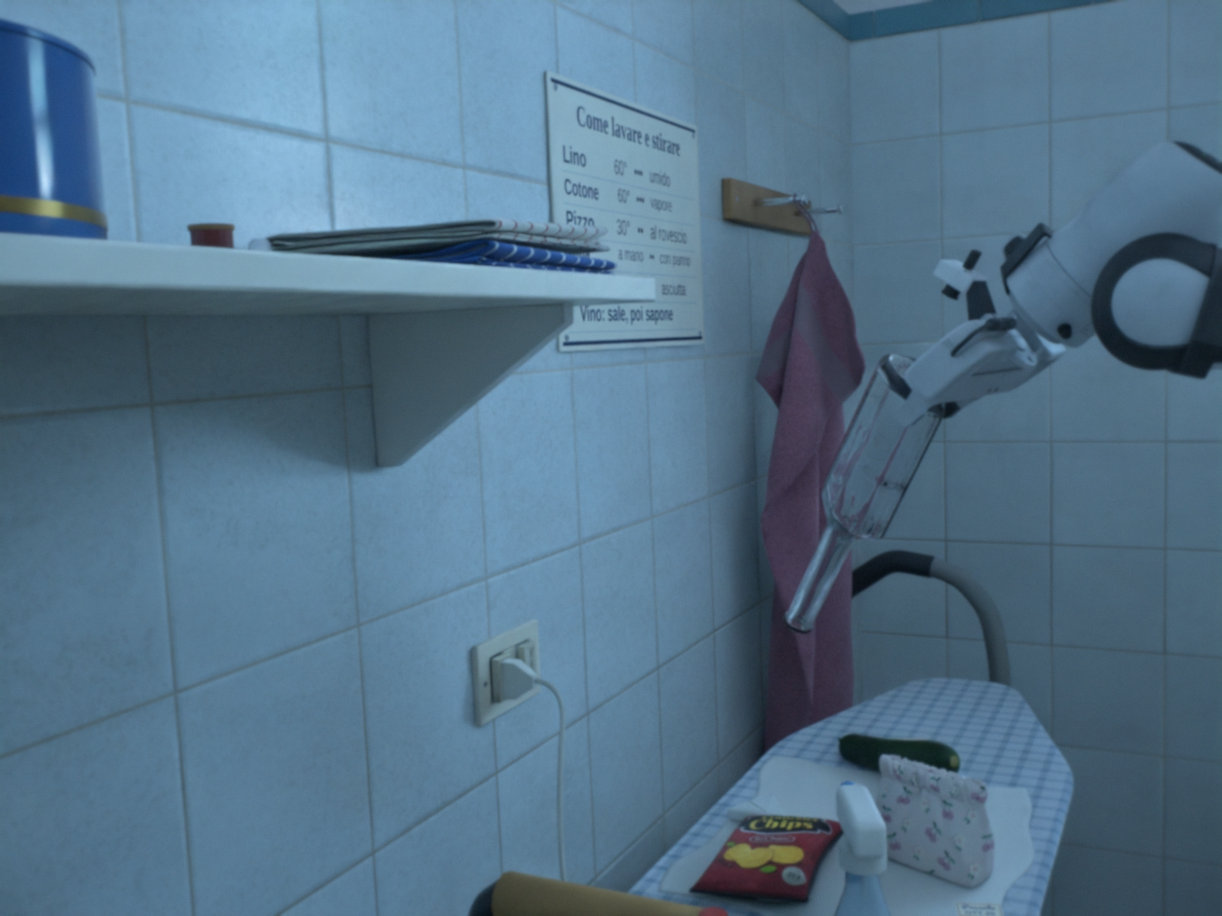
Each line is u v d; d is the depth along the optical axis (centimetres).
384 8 102.0
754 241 186.6
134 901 78.8
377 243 81.3
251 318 88.1
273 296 61.4
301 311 84.9
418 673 107.3
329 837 96.4
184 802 82.6
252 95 88.0
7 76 46.1
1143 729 225.0
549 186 128.0
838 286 173.6
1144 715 224.6
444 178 110.3
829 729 164.2
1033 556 230.5
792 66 203.1
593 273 87.9
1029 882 116.8
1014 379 111.1
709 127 169.3
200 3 83.3
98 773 76.1
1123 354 87.7
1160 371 216.9
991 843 115.7
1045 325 99.0
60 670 73.5
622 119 142.7
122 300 58.9
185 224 82.3
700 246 165.2
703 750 169.1
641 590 149.9
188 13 82.4
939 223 231.5
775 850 116.4
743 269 182.3
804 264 183.4
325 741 95.9
